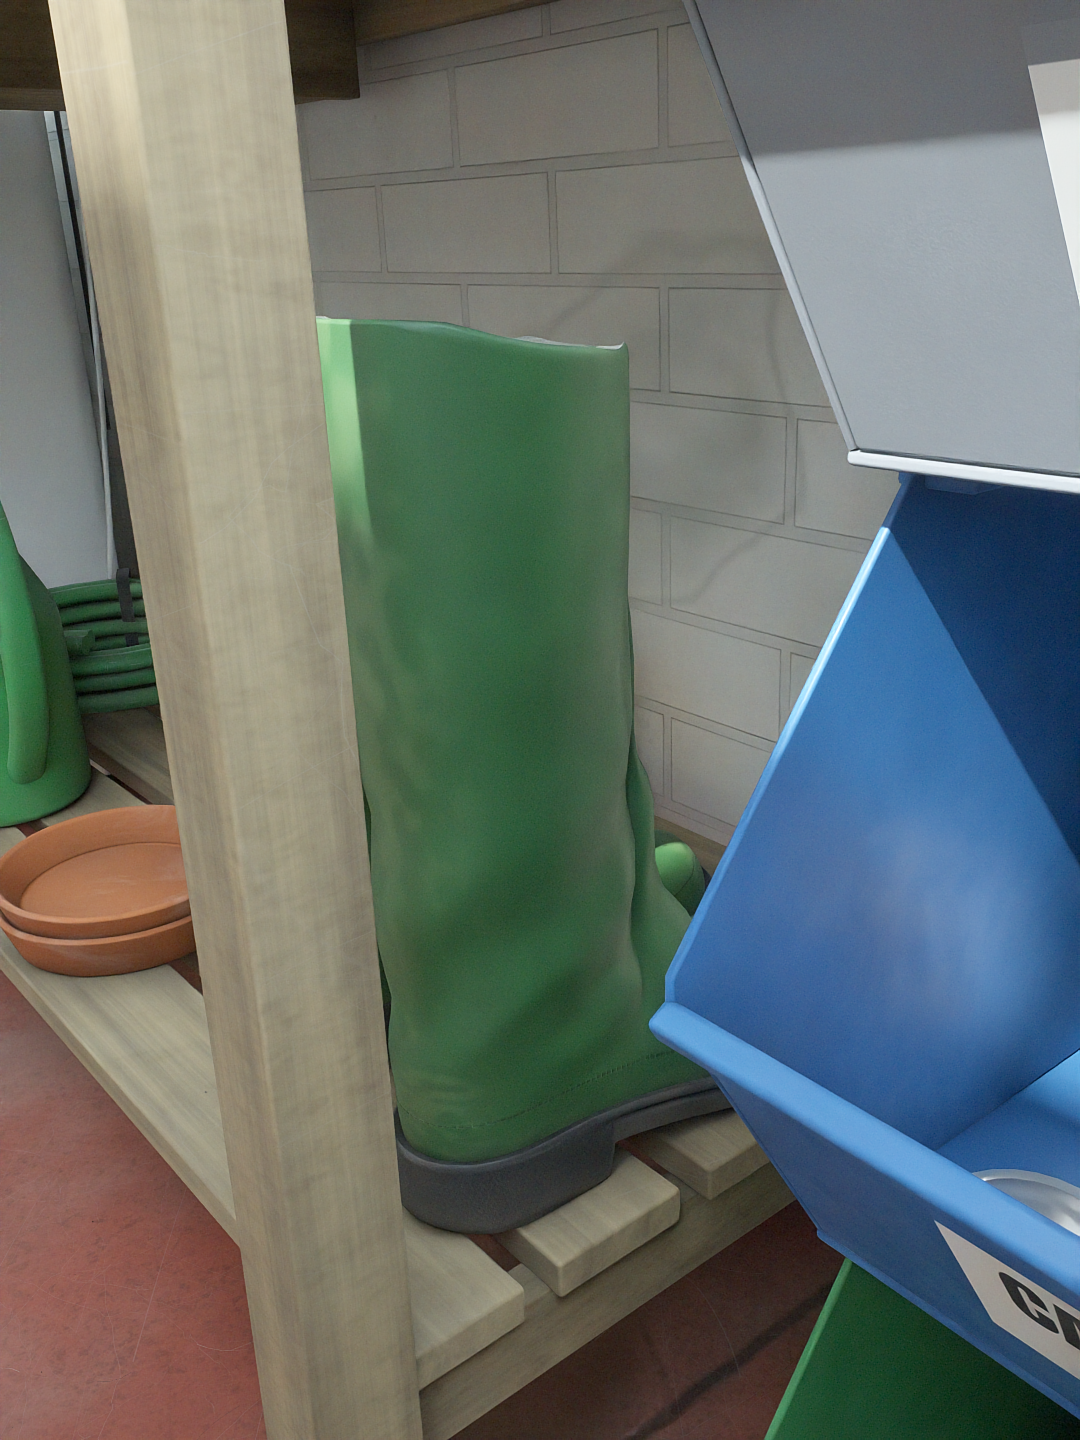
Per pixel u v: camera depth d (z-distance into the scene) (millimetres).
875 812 446
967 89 281
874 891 458
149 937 769
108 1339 840
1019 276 307
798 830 422
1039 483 348
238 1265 893
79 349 1472
